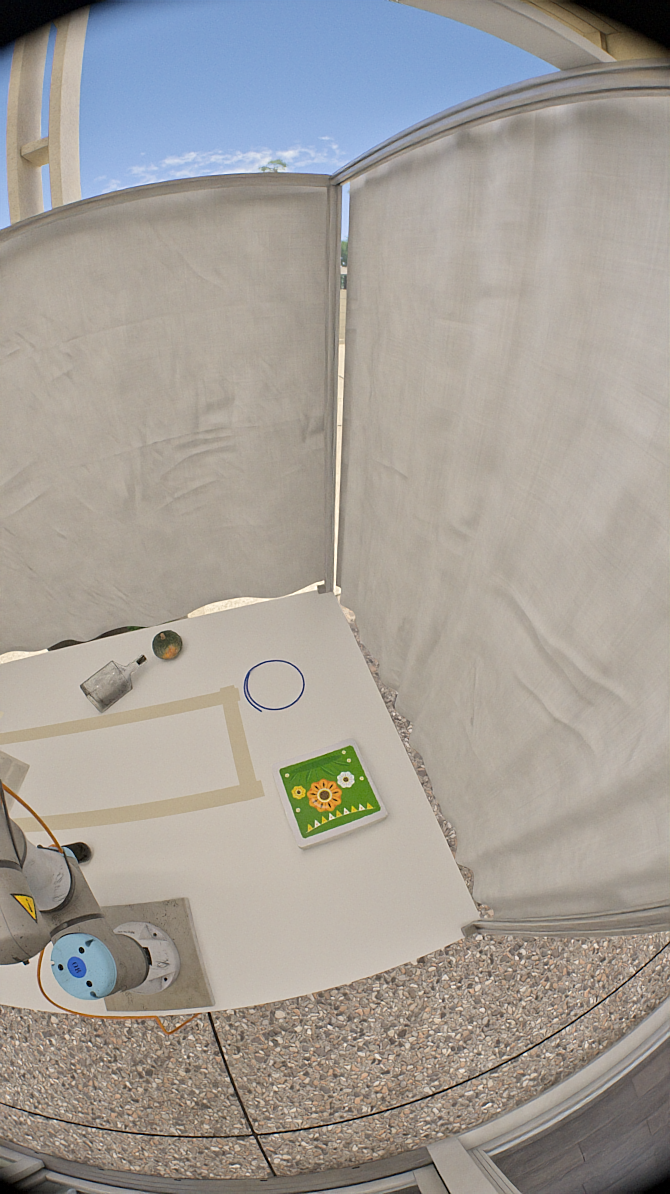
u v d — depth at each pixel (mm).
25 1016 565
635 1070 412
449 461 416
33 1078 375
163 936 433
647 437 172
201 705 771
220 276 446
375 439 573
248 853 575
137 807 613
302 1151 383
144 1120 391
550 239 170
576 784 295
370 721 758
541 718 340
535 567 323
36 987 333
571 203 130
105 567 767
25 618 764
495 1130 385
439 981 846
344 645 886
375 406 538
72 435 539
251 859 568
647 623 212
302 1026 746
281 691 801
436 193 240
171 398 579
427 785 1334
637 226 107
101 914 356
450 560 457
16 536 622
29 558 667
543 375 235
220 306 485
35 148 302
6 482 538
